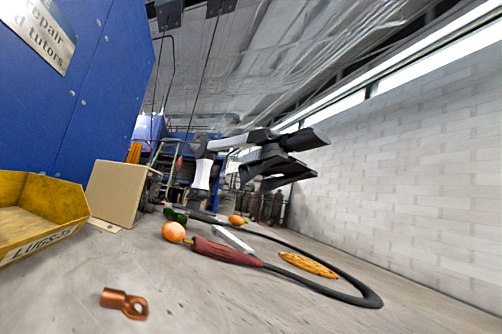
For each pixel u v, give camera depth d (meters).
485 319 1.230
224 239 0.354
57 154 0.488
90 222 0.307
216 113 5.069
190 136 3.693
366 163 2.522
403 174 2.067
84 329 0.106
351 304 0.188
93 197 0.355
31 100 0.373
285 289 0.196
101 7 0.512
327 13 2.518
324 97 3.596
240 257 0.235
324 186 3.153
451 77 1.869
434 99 1.961
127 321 0.117
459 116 1.741
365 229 2.321
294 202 3.842
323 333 0.138
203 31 3.157
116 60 0.665
